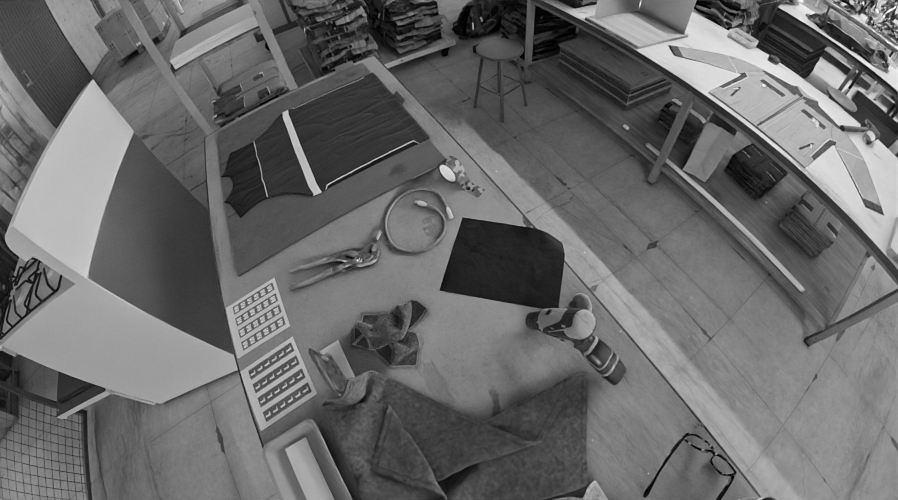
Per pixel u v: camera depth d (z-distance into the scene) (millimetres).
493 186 935
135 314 802
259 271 795
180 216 1169
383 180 937
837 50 2061
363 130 1042
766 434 1285
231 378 1363
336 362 692
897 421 1247
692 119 1860
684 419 645
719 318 1562
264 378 664
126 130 876
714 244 1775
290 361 686
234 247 825
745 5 1741
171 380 1157
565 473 587
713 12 1913
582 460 600
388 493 549
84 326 691
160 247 990
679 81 1388
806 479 1170
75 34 3066
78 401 907
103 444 1102
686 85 1370
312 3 1801
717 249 1760
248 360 682
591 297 778
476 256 825
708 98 1314
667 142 1694
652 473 596
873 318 1553
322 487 558
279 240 836
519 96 2376
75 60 3098
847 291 1486
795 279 1466
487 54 1869
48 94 2397
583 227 1807
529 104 2328
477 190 926
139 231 887
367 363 694
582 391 672
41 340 588
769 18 2364
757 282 1663
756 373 1425
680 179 1789
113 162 790
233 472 1160
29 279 551
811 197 1560
